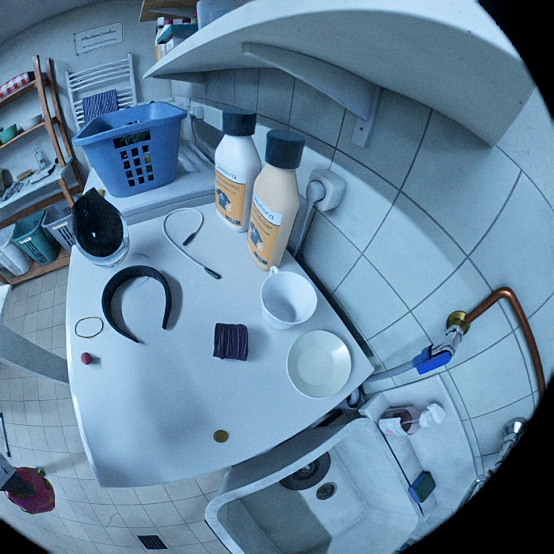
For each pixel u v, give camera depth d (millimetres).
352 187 315
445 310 173
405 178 209
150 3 317
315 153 371
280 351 313
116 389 252
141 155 535
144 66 1067
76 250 462
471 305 126
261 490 285
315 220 442
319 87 165
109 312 340
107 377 264
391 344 288
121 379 266
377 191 267
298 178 450
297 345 302
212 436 214
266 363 299
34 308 1219
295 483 287
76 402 220
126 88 1092
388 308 293
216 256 459
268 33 81
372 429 240
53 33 479
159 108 801
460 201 132
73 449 562
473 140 83
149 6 340
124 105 1235
